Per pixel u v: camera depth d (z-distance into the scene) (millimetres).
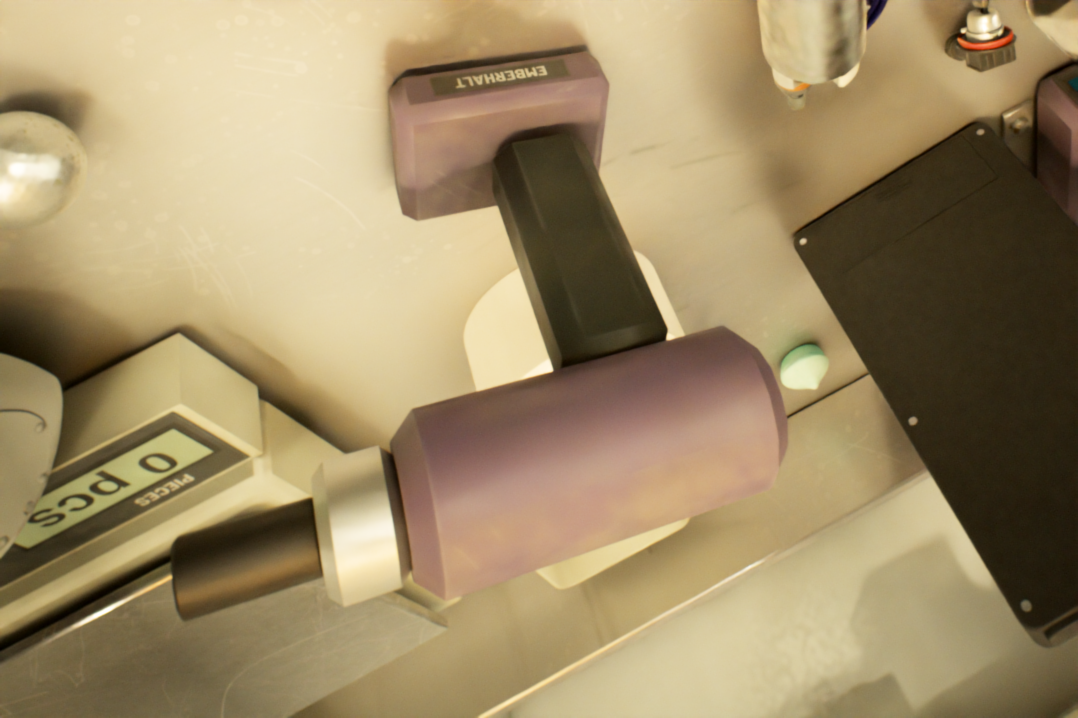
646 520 318
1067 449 491
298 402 541
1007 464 497
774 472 334
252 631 532
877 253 592
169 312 460
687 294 623
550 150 421
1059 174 643
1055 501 479
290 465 504
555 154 419
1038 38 591
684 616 754
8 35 345
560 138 427
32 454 395
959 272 565
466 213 495
